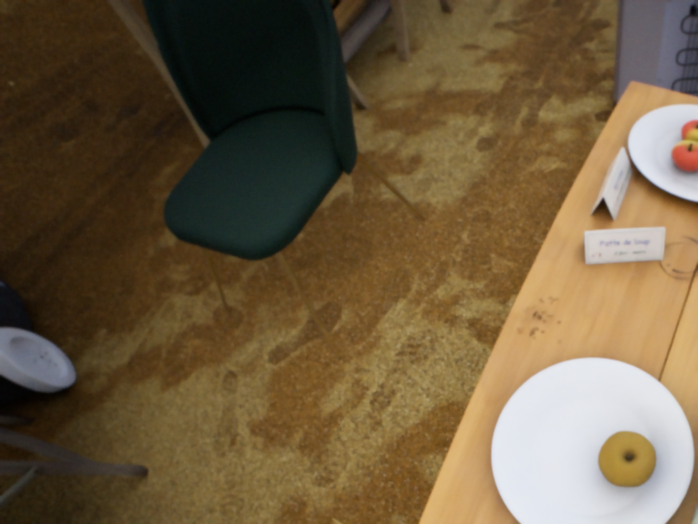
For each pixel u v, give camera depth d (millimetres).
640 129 790
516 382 693
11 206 1698
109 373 1522
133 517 1394
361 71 1887
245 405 1491
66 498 1405
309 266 1614
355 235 1643
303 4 945
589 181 778
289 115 1188
